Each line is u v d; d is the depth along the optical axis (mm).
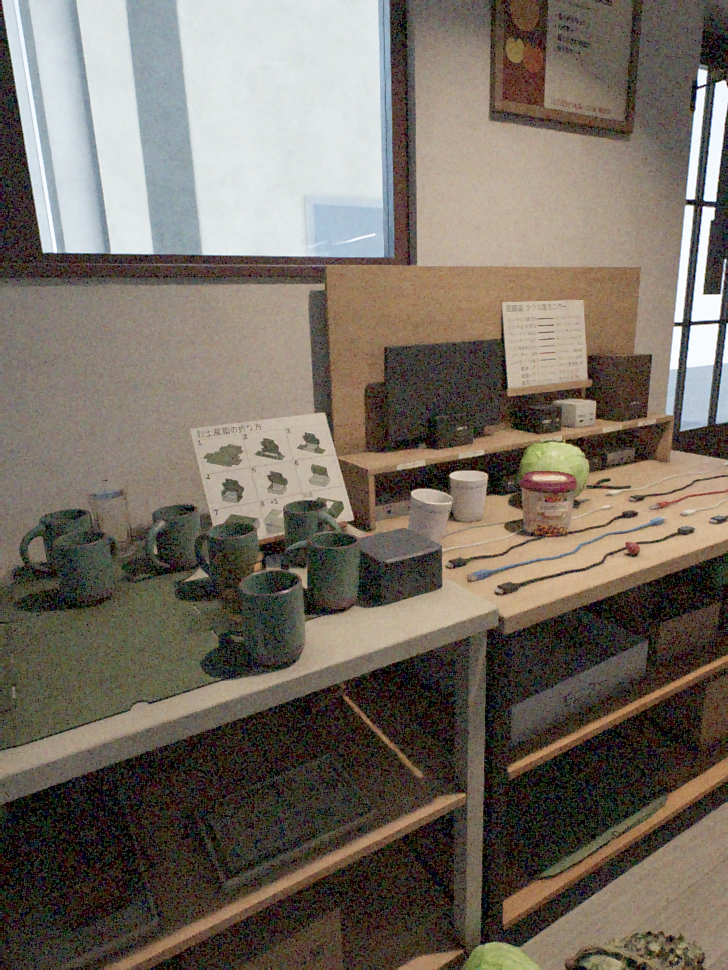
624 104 1690
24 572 1124
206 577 1073
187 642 858
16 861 921
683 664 1368
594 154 1684
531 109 1525
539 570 1107
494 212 1559
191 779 1079
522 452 1725
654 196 1837
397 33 1363
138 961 775
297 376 1384
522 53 1491
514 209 1588
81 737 673
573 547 1207
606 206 1748
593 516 1381
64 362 1144
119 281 1162
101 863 829
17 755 648
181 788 1059
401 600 966
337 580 914
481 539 1267
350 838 945
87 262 1155
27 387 1123
